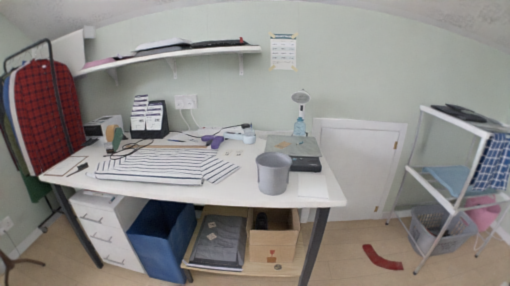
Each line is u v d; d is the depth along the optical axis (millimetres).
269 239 949
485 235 1053
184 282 1063
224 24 1074
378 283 985
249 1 1008
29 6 780
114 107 1334
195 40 1122
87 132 1072
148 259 1002
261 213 1277
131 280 1048
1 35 783
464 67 959
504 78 901
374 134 1239
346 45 1054
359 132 1245
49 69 893
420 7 842
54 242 1197
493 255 859
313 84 1171
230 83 1214
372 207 1472
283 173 646
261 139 1159
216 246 1088
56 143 1013
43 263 967
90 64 980
